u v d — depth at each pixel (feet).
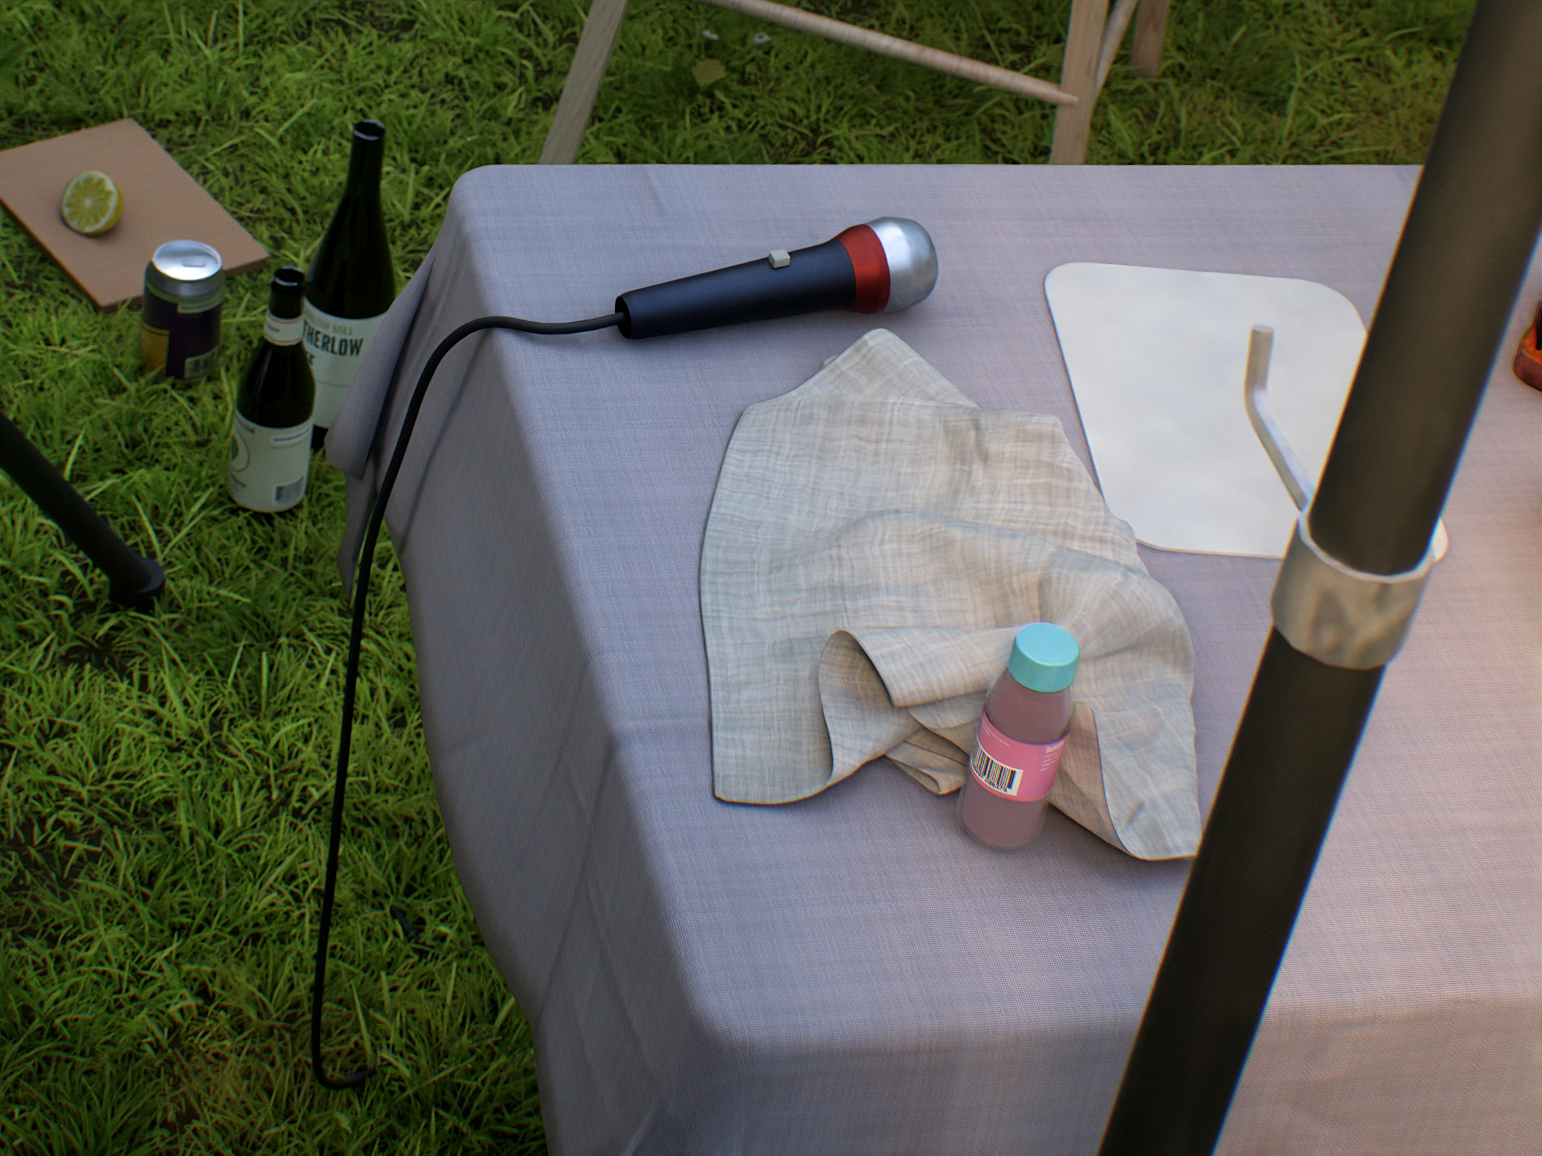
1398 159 11.201
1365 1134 4.956
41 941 7.730
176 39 10.944
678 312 5.817
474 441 5.895
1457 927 4.965
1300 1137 4.931
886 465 5.585
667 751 5.038
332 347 9.144
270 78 10.765
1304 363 6.052
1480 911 4.999
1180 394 5.925
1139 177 6.490
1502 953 4.935
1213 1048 3.309
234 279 9.946
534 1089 7.647
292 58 10.891
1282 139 11.337
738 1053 4.621
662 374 5.780
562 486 5.502
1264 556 5.599
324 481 9.207
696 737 5.071
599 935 5.065
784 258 5.876
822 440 5.614
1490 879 5.057
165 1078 7.528
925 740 5.101
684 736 5.069
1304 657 3.048
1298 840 3.156
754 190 6.272
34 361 9.501
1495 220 2.772
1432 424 2.887
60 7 11.003
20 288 9.771
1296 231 6.411
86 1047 7.504
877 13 11.636
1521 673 5.454
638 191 6.216
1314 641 3.024
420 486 6.157
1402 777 5.212
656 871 4.850
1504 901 5.023
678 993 4.704
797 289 5.881
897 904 4.847
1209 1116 3.370
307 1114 7.492
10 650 8.559
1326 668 3.040
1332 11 12.120
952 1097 4.733
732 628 5.264
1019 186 6.404
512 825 5.459
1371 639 3.009
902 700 5.044
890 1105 4.716
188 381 9.455
